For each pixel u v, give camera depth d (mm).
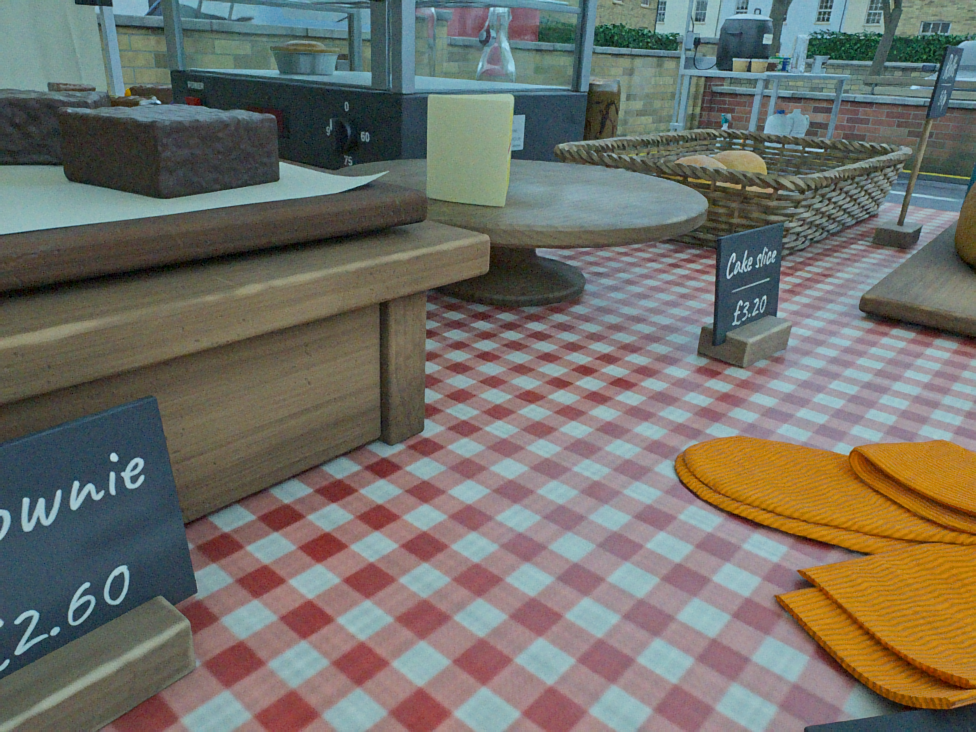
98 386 219
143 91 1559
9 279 202
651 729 191
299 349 272
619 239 421
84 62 2384
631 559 256
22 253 203
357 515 273
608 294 544
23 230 212
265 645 212
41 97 309
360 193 292
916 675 206
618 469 312
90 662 182
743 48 4528
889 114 6935
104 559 191
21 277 204
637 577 247
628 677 207
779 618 232
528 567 249
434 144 450
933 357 450
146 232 226
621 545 263
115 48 2399
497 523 272
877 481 295
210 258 261
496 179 443
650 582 245
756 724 194
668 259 647
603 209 456
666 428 348
